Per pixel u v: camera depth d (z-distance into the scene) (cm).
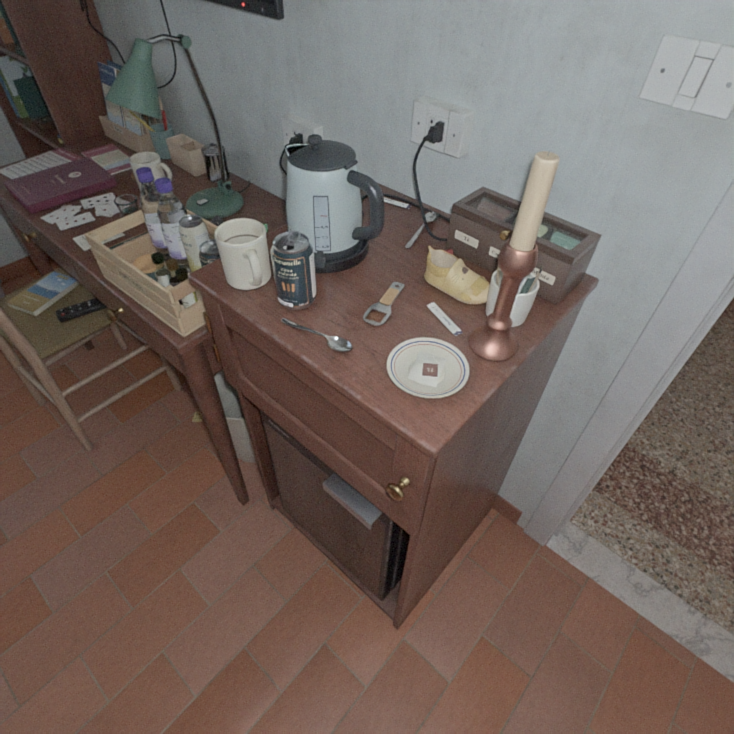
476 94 85.2
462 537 134.5
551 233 83.7
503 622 131.6
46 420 175.6
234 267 78.7
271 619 131.4
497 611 133.7
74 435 171.3
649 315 85.6
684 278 77.3
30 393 184.1
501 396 78.1
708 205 70.6
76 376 190.5
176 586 136.9
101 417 176.9
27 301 149.3
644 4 63.3
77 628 129.2
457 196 99.6
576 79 73.3
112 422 175.4
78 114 162.2
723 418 180.5
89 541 145.4
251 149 138.9
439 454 66.6
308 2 98.6
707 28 60.5
